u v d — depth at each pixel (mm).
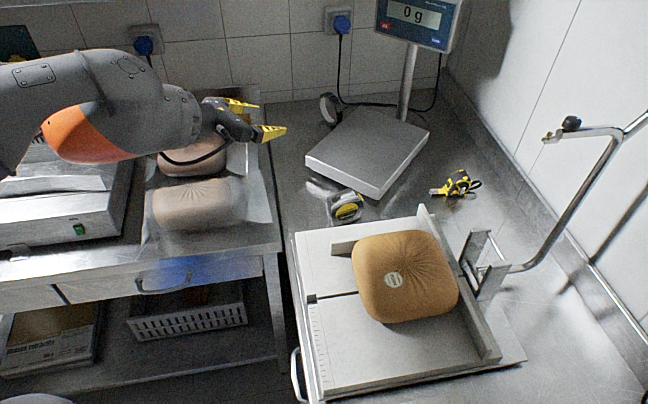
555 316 926
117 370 1510
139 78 565
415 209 1142
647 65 748
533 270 1010
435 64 1508
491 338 836
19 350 1482
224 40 1309
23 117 480
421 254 879
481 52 1271
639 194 795
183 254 1030
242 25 1287
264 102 1490
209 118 704
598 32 842
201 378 1690
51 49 1235
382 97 1520
